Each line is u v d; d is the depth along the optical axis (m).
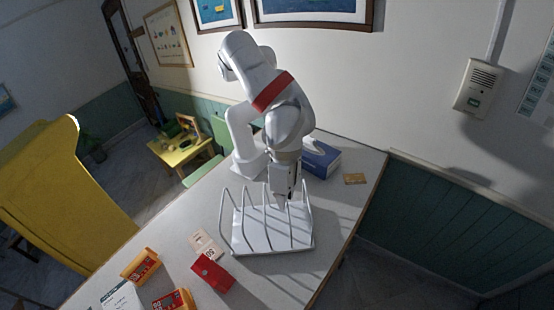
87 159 2.676
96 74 2.352
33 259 1.301
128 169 2.420
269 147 0.413
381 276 1.202
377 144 0.833
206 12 0.925
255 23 0.800
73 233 0.876
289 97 0.437
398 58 0.563
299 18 0.680
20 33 1.167
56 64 1.777
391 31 0.521
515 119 0.381
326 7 0.590
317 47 0.729
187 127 1.739
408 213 0.923
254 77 0.380
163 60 1.563
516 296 0.535
